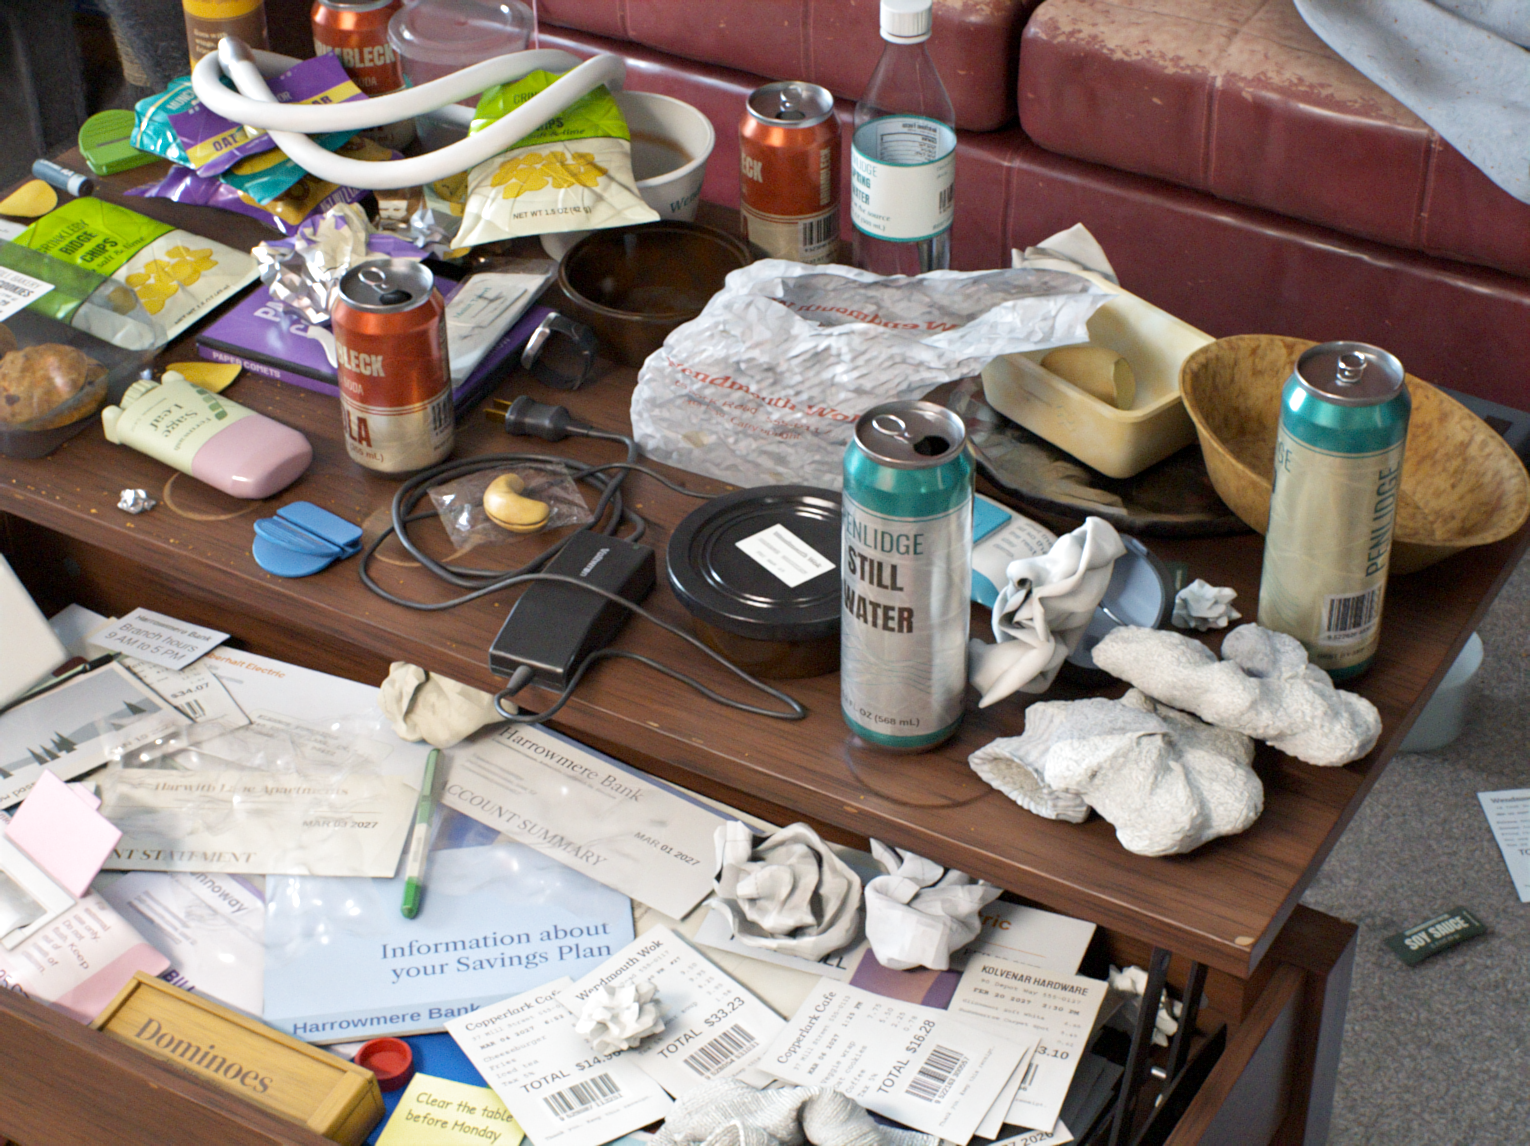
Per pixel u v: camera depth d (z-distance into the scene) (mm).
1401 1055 2243
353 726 1935
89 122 2105
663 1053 1669
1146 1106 1720
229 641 2060
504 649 1614
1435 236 2611
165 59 3148
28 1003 1653
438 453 1768
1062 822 1522
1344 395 1504
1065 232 1893
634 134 2026
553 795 1850
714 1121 1578
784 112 1899
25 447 1810
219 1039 1668
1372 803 2476
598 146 1909
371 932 1765
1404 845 2434
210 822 1849
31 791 1785
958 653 1532
